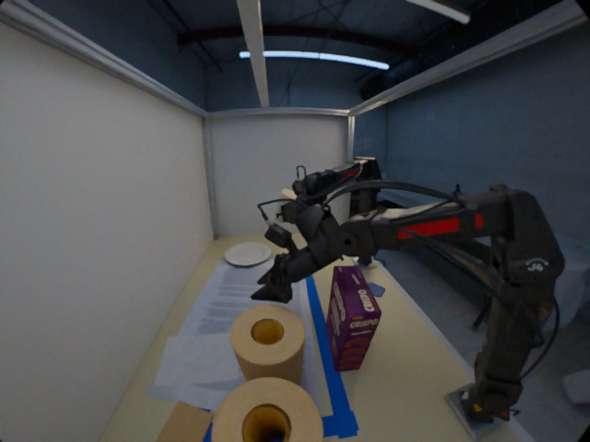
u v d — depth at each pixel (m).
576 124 0.771
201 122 0.830
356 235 0.280
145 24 1.269
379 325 0.470
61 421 0.134
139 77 0.321
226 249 0.945
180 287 0.611
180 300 0.569
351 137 0.939
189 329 0.457
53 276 0.178
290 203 0.499
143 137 0.410
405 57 1.941
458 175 2.185
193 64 2.590
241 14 0.210
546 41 0.799
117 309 0.301
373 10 1.544
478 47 0.206
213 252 0.911
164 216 0.542
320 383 0.328
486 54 0.197
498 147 1.508
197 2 1.379
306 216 0.340
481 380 0.177
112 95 0.278
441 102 2.230
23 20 0.095
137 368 0.313
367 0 1.394
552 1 0.498
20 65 0.114
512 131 1.311
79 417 0.158
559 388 0.479
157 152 0.487
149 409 0.240
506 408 0.147
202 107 3.302
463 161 2.059
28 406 0.107
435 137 2.528
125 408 0.229
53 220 0.184
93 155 0.257
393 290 0.609
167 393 0.278
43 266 0.165
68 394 0.156
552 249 0.106
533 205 0.112
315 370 0.359
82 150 0.231
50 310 0.165
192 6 1.426
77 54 0.177
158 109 0.460
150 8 1.265
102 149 0.277
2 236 0.118
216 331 0.463
